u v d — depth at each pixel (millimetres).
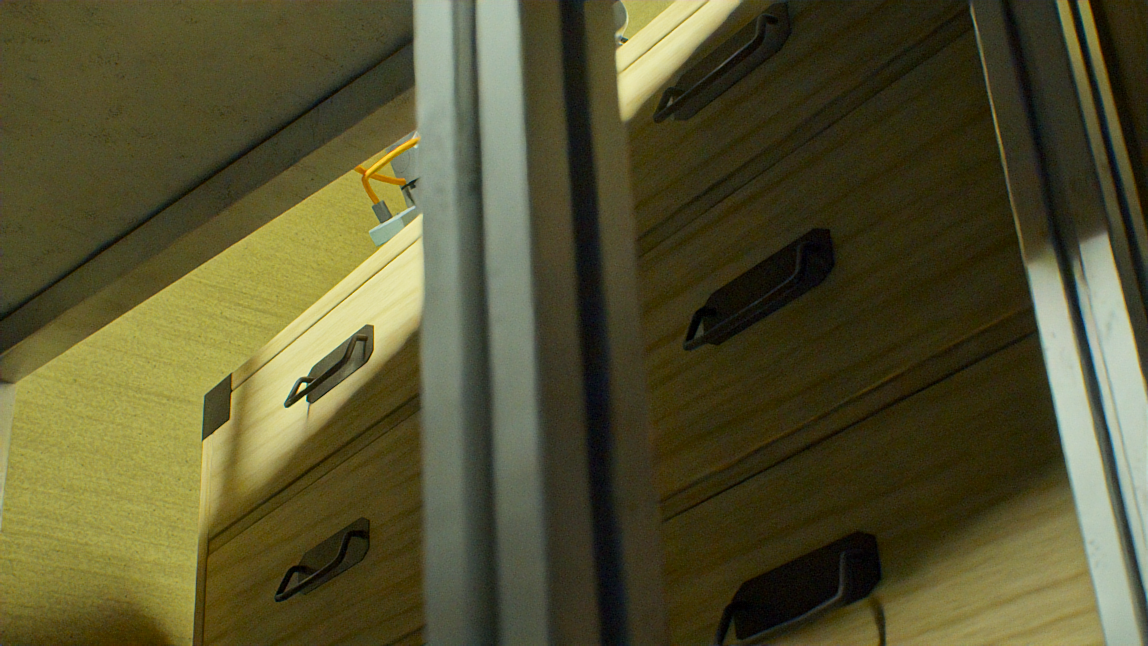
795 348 917
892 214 882
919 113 885
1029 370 783
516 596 366
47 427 1583
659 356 1014
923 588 802
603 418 399
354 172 1950
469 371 404
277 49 1108
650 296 1037
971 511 790
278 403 1427
